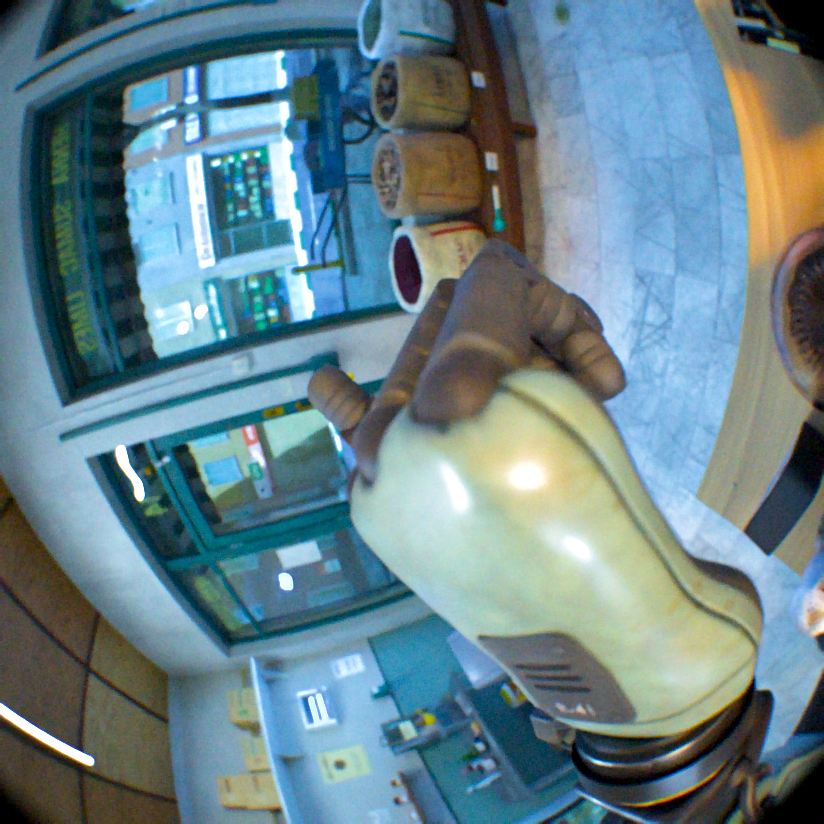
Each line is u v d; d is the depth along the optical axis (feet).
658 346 3.379
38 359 3.832
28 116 1.998
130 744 3.757
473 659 4.557
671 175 2.381
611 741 0.164
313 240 9.888
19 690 1.843
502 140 3.650
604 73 2.360
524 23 2.793
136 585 6.016
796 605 0.322
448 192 4.132
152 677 6.570
